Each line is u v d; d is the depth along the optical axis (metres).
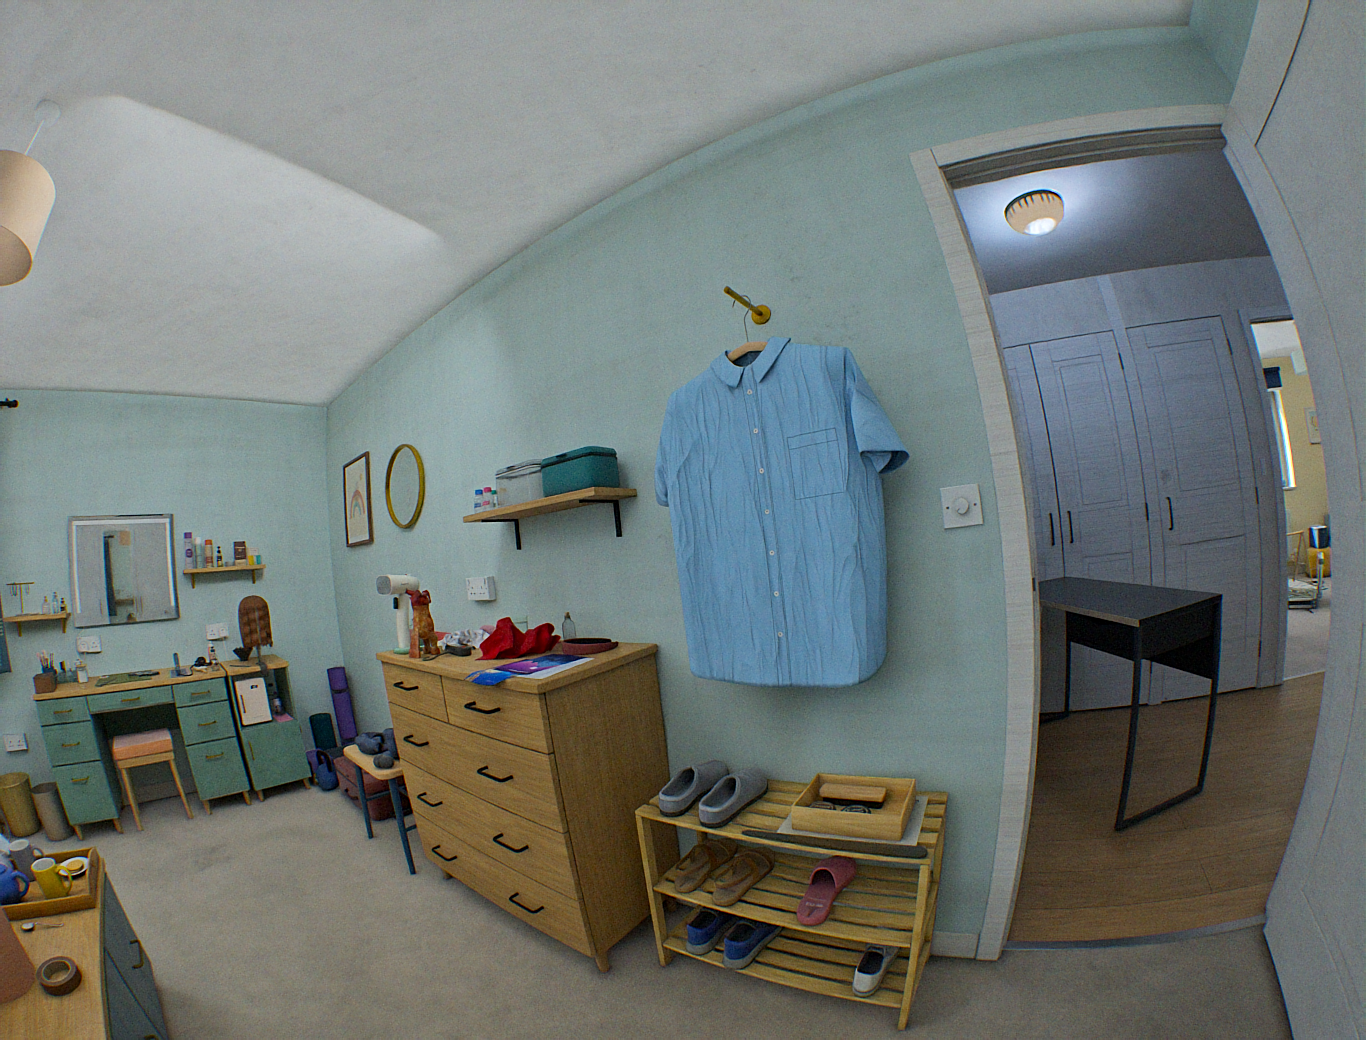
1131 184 1.202
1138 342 1.909
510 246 1.729
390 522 2.394
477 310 1.937
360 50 0.711
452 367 2.038
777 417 1.072
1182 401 1.785
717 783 1.128
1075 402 2.161
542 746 1.086
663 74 1.001
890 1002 0.757
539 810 1.111
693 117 1.175
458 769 1.316
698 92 1.075
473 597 1.906
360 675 2.773
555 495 1.447
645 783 1.330
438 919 1.298
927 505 1.030
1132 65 0.584
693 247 1.346
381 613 2.507
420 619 1.491
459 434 1.999
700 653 1.170
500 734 1.178
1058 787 1.552
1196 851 0.827
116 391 1.774
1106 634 1.350
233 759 1.882
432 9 0.668
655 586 1.447
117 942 0.449
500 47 0.831
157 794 1.700
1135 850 0.998
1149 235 1.508
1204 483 1.733
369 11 0.614
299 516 2.819
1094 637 1.422
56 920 0.322
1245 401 1.536
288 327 1.880
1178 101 0.539
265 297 1.588
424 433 2.173
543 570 1.713
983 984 0.780
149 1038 0.289
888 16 0.771
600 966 1.089
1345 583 0.418
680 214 1.367
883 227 1.043
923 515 1.036
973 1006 0.722
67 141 0.432
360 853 1.661
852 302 1.103
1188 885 0.726
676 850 1.399
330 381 2.617
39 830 0.908
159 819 1.502
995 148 0.847
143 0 0.268
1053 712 2.248
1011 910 0.888
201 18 0.410
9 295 0.700
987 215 1.624
